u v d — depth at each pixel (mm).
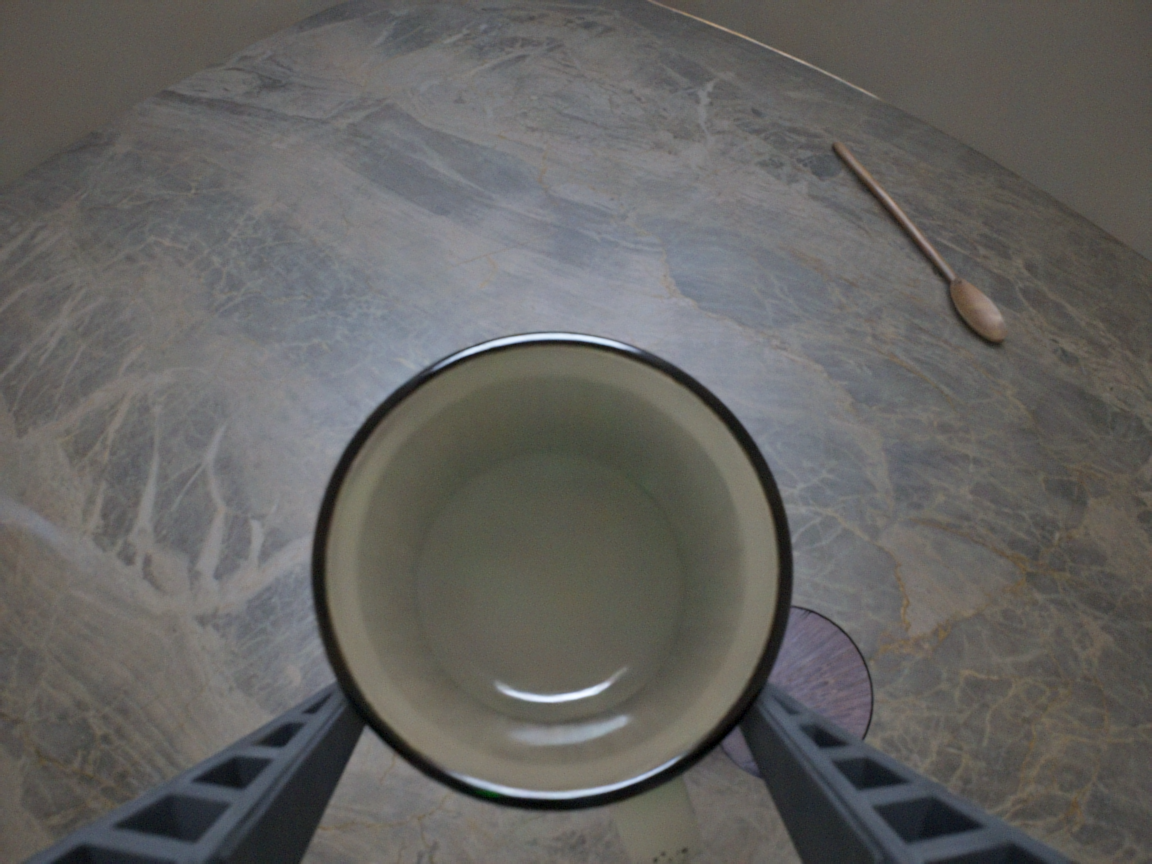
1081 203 633
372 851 316
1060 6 515
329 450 448
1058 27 529
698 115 686
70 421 455
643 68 742
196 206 592
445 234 568
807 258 566
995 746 346
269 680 363
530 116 674
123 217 587
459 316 516
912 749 348
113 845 58
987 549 418
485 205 590
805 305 534
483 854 318
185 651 369
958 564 412
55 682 349
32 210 602
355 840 318
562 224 577
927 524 428
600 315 520
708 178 622
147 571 395
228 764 84
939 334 524
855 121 703
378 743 348
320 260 549
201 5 695
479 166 622
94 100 663
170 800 72
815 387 488
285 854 77
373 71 731
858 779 88
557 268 547
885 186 634
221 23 734
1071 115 578
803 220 594
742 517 125
